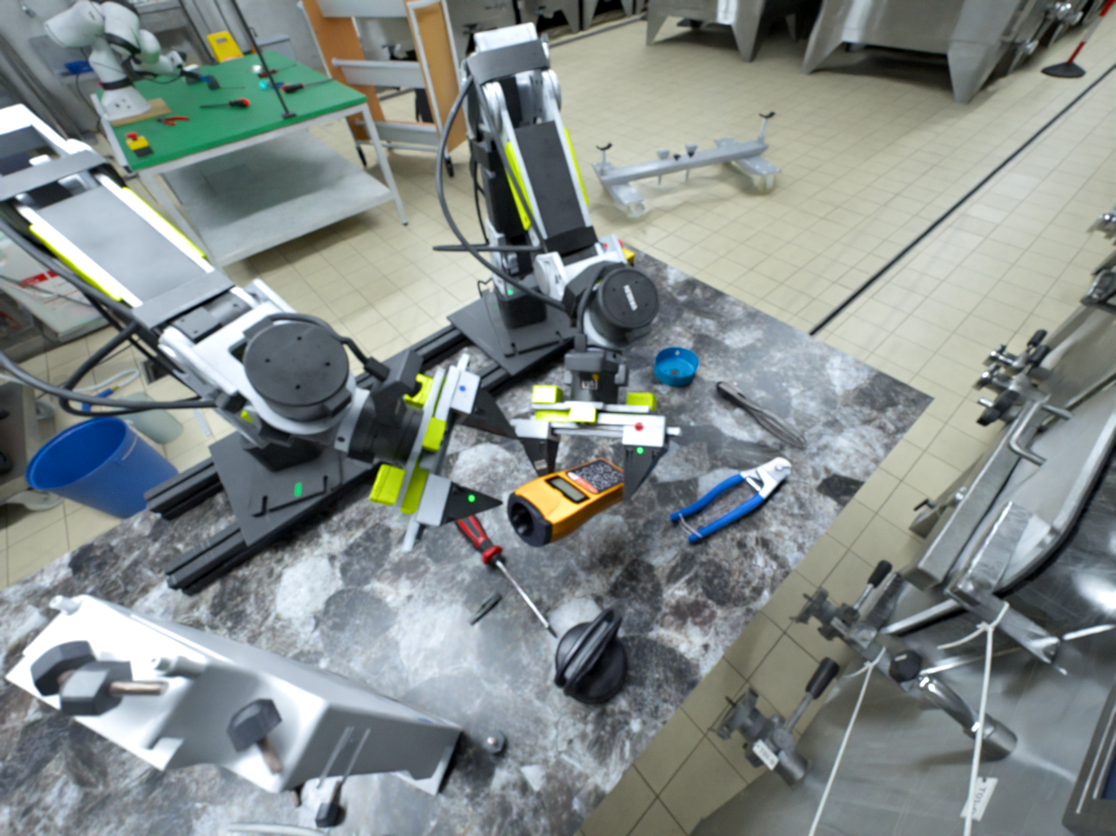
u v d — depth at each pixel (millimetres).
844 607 950
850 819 502
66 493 1405
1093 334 1172
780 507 622
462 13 4750
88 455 1588
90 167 350
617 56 4944
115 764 488
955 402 1675
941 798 407
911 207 2556
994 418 713
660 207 2758
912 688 602
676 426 722
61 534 1585
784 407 731
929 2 3280
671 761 1071
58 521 1620
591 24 5982
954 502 630
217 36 4216
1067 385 1031
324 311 2319
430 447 385
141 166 1915
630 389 779
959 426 1607
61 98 4266
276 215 2552
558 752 467
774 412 726
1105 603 406
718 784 1038
